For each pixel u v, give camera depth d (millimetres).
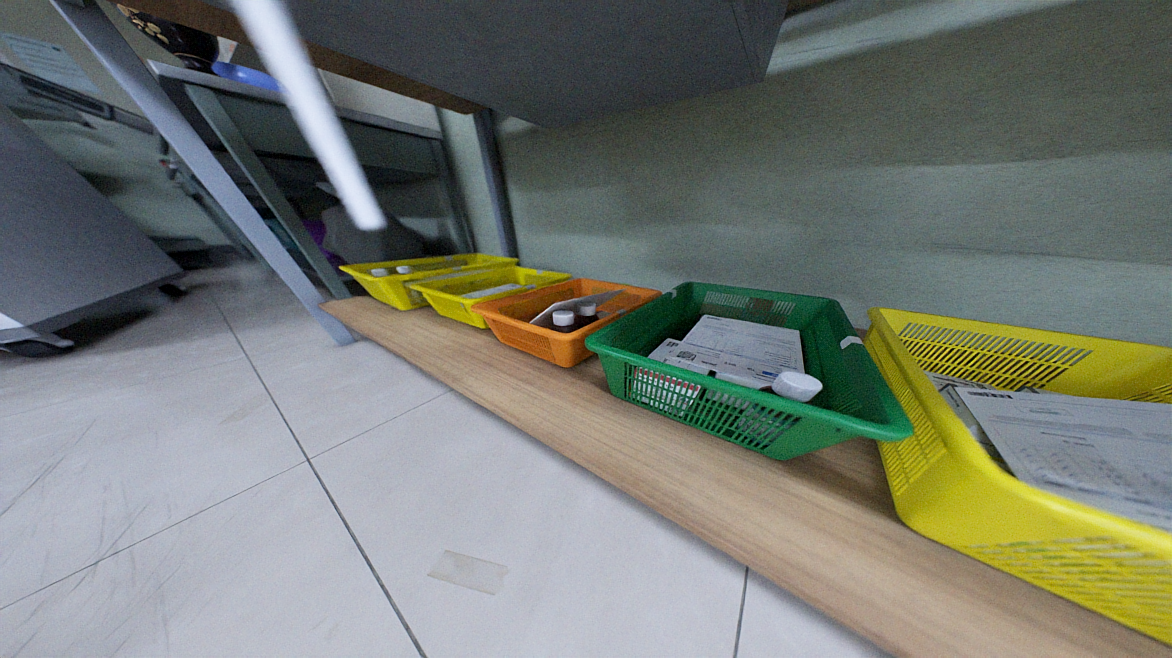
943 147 419
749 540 186
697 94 400
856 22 401
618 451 256
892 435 157
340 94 740
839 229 536
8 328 591
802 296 450
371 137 836
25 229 709
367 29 270
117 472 380
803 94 467
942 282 498
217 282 1445
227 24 442
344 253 1057
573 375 379
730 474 234
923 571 171
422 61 325
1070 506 119
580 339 361
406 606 253
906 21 379
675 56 308
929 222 467
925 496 179
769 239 609
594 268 939
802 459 250
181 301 1124
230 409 505
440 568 281
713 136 565
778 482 228
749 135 534
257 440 437
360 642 231
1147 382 277
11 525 314
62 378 593
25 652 224
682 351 342
